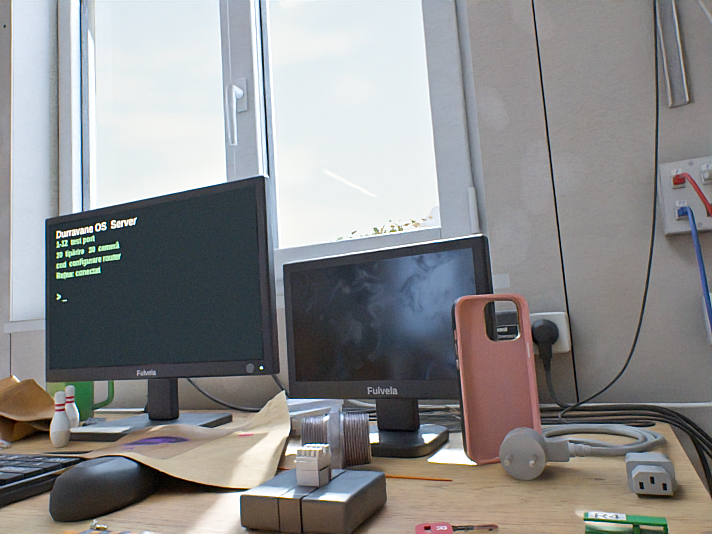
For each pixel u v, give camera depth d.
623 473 0.445
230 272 0.781
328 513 0.347
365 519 0.368
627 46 0.796
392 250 0.613
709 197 0.708
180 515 0.416
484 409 0.517
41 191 1.399
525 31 0.857
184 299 0.810
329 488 0.374
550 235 0.818
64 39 1.478
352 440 0.494
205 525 0.390
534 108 0.842
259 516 0.367
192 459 0.529
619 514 0.331
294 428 0.700
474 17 0.892
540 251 0.822
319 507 0.350
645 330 0.758
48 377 0.913
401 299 0.603
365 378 0.618
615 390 0.767
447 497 0.415
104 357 0.865
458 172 0.988
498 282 0.843
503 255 0.843
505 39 0.869
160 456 0.567
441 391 0.573
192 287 0.806
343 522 0.343
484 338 0.526
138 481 0.460
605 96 0.803
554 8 0.842
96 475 0.432
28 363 1.252
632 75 0.790
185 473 0.480
